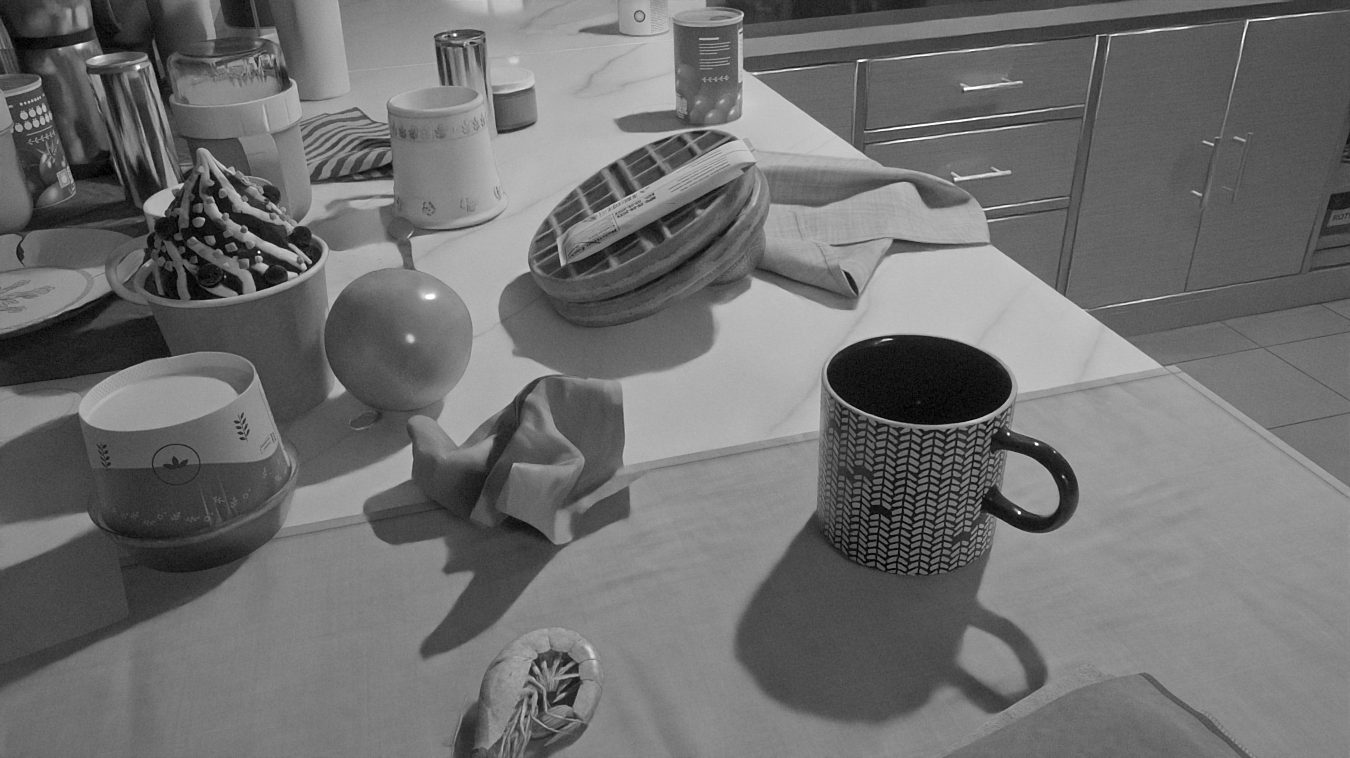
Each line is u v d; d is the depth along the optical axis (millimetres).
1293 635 451
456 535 533
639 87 1283
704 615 475
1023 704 413
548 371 679
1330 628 454
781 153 1039
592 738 417
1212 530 514
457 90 920
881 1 1944
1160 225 2399
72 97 1009
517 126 1136
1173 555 499
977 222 871
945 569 488
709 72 1102
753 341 704
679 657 453
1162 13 2135
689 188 689
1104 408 613
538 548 521
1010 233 2302
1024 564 497
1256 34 2222
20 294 798
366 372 594
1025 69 2120
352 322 594
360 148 1076
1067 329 702
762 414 624
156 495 485
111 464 482
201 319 586
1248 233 2478
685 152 766
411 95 914
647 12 1510
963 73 2089
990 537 500
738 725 420
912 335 520
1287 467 556
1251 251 2507
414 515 548
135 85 906
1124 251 2408
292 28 1236
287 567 516
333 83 1281
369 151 1020
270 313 597
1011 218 2284
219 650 468
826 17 1956
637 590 492
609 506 549
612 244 712
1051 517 455
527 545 524
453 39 1057
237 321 590
